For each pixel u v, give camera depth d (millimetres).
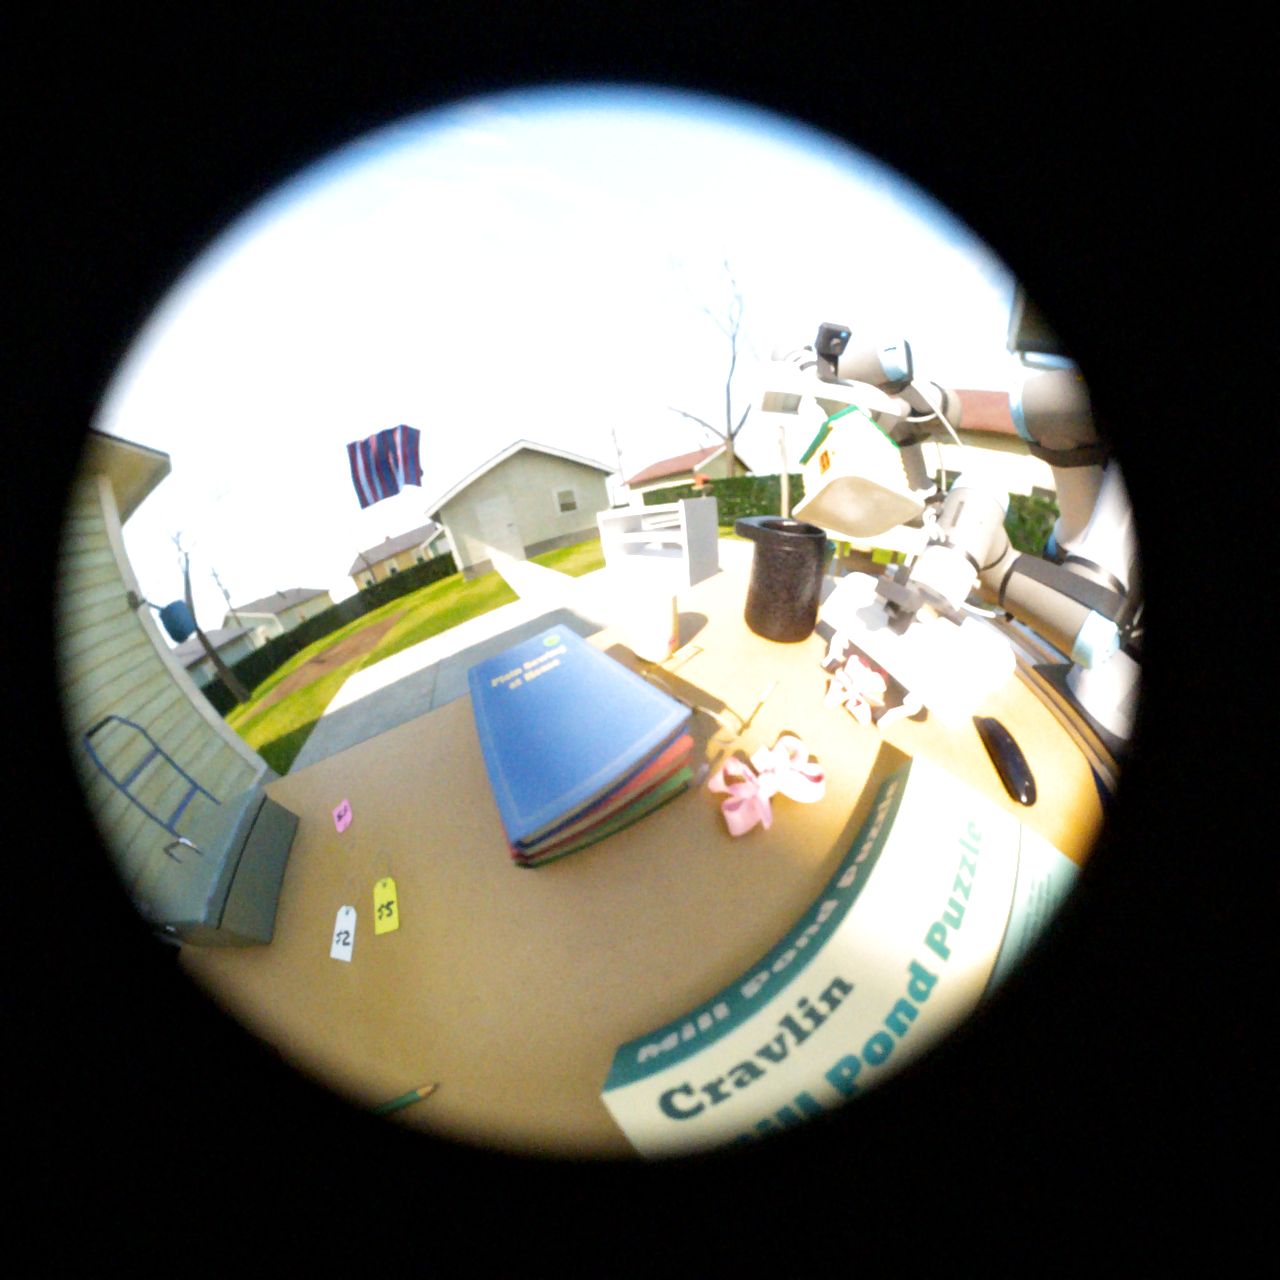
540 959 56
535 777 116
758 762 147
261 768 528
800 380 131
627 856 118
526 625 2328
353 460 575
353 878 77
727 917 64
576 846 126
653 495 7246
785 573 231
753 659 267
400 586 7790
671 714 139
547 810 97
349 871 81
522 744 140
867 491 103
